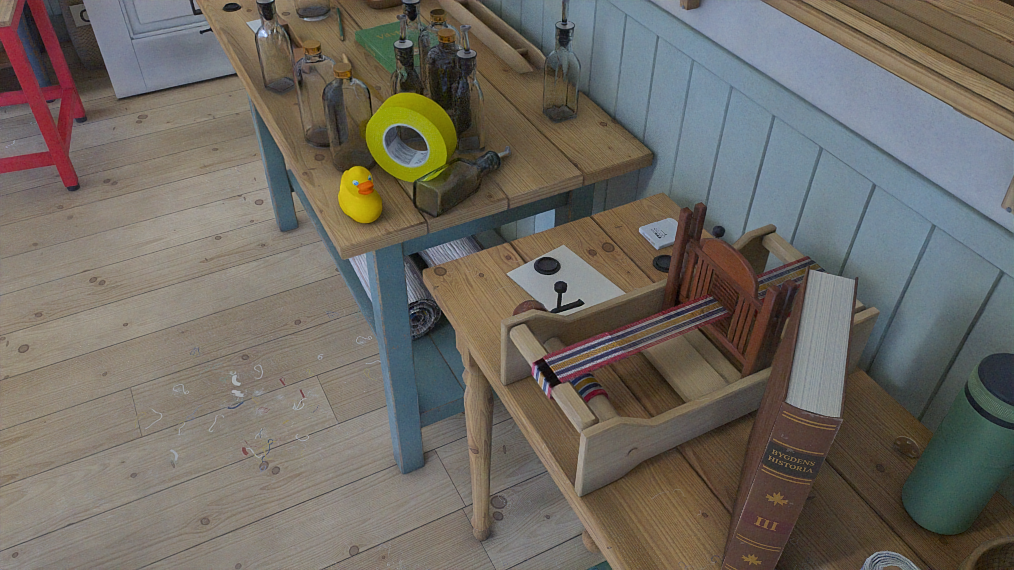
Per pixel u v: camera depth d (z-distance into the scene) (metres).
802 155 1.136
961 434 0.816
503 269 1.242
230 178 2.667
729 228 1.335
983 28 0.712
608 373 1.087
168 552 1.678
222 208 2.547
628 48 1.436
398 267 1.425
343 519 1.736
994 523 0.921
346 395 1.989
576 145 1.462
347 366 2.059
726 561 0.859
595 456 0.901
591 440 0.875
